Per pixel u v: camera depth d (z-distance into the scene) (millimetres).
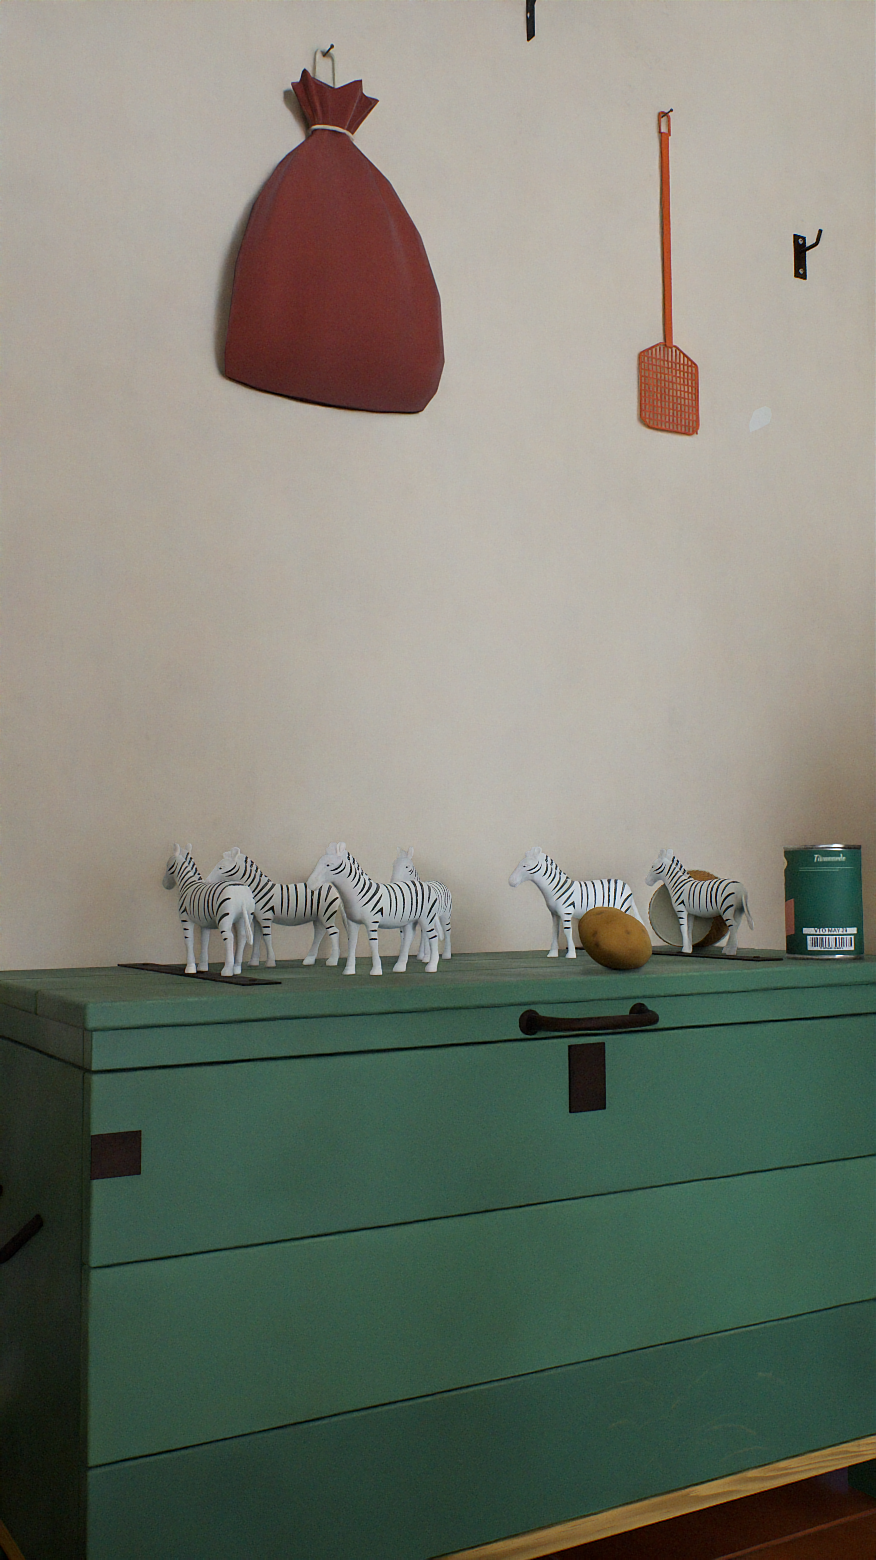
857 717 1991
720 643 1873
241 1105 1019
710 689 1859
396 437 1646
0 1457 1153
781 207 1980
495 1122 1124
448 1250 1095
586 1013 1174
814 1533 1263
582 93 1816
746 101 1960
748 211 1948
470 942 1652
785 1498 1334
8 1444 1132
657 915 1572
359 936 1581
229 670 1524
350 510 1610
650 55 1878
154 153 1519
